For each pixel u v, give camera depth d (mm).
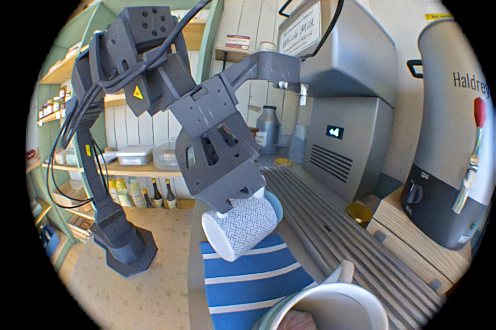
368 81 216
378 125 276
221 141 82
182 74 80
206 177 63
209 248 183
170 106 77
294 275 148
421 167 121
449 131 61
